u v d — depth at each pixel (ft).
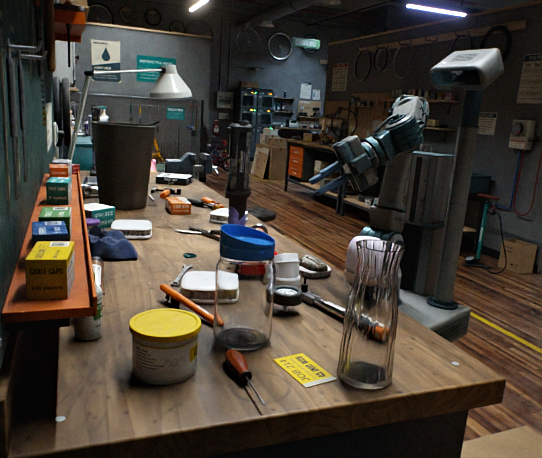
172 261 4.165
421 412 2.447
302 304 3.418
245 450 2.258
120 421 2.039
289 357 2.656
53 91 8.984
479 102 4.571
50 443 1.882
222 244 2.630
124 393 2.237
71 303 1.952
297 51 43.965
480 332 10.709
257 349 2.733
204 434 2.050
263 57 43.049
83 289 2.103
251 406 2.204
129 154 5.777
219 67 41.961
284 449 2.333
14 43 2.507
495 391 2.596
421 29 20.104
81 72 25.839
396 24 42.154
